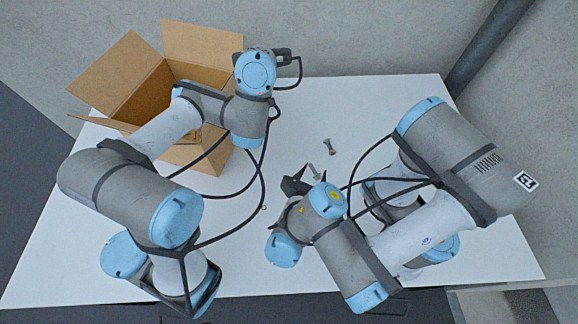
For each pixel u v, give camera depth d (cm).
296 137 84.1
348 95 94.3
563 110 69.8
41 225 68.4
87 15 87.0
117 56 67.9
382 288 31.4
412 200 48.8
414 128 33.8
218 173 75.1
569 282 76.4
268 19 90.1
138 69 71.5
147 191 27.8
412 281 61.7
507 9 75.4
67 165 29.5
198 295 42.5
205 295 43.5
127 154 32.1
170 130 38.1
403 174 41.5
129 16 87.7
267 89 37.1
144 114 76.0
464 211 29.0
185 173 76.9
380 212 53.3
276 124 86.9
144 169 31.2
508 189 27.3
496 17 78.5
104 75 65.2
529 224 80.4
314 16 89.6
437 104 32.9
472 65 91.6
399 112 90.0
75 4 83.8
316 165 78.6
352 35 96.4
